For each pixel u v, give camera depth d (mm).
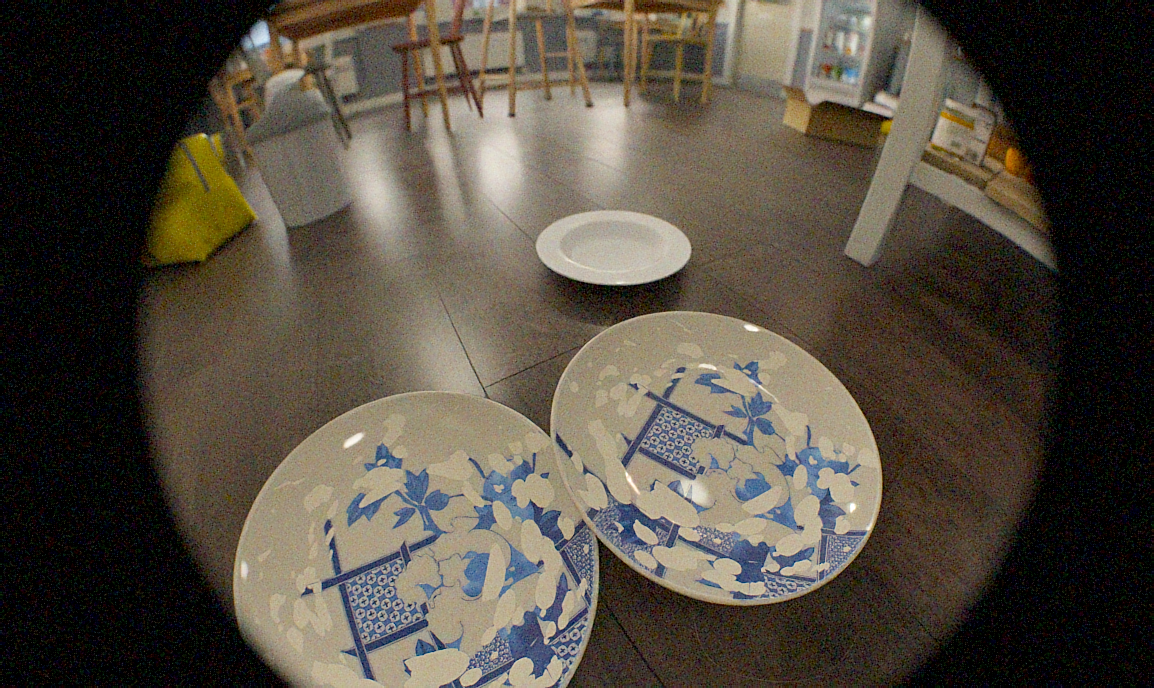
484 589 225
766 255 604
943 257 657
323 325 459
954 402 353
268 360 404
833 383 336
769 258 596
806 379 354
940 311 497
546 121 1561
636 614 224
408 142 1378
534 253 596
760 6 3317
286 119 580
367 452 293
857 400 365
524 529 256
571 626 191
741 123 1695
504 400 369
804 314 480
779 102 3017
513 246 616
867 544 247
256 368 392
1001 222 353
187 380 366
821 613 211
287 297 516
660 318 399
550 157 1053
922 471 291
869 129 1584
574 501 232
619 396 342
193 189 578
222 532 228
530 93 2679
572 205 753
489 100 2416
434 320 466
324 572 217
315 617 187
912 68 365
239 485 269
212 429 313
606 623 219
